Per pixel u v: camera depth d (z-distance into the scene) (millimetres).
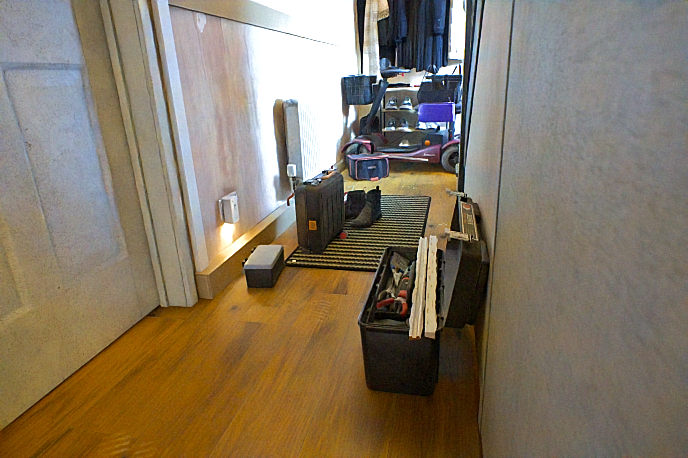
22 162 1036
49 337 1124
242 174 1929
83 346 1232
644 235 206
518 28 620
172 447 951
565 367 327
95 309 1270
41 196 1100
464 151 2372
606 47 265
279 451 929
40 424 1033
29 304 1069
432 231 2190
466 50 2239
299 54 2597
